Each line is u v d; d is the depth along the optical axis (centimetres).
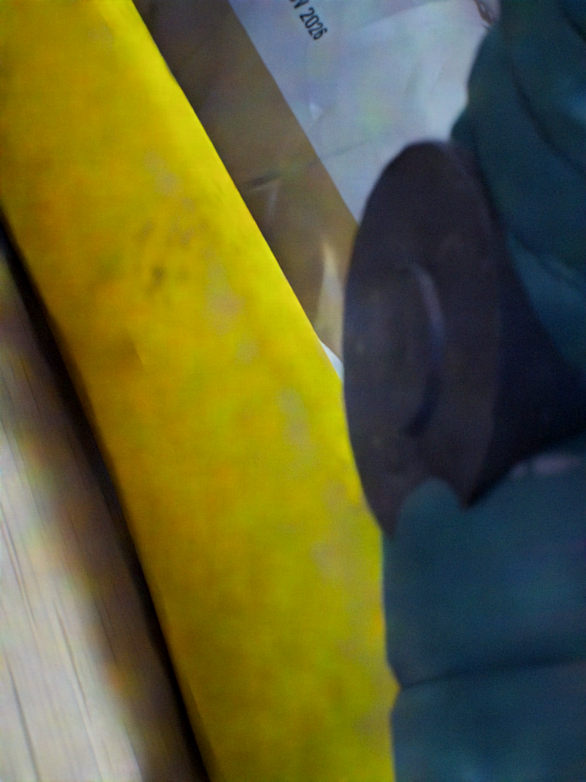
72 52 19.2
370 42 42.1
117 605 15.4
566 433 5.7
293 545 15.2
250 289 17.5
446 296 5.9
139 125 18.8
